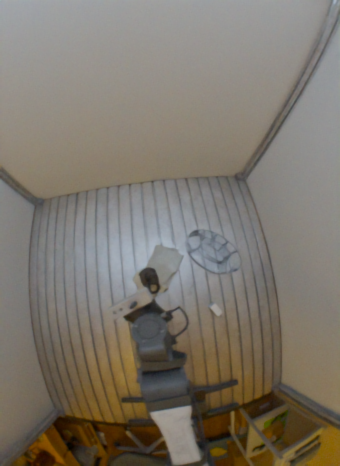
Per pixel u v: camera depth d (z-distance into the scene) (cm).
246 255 65.6
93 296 58.6
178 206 71.8
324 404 16.5
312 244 40.6
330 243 33.0
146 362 19.5
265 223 66.9
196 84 33.2
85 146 48.6
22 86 21.0
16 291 48.7
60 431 53.7
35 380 37.7
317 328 34.4
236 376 48.3
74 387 43.9
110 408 42.2
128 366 49.9
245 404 42.4
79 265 62.3
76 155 51.4
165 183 75.5
